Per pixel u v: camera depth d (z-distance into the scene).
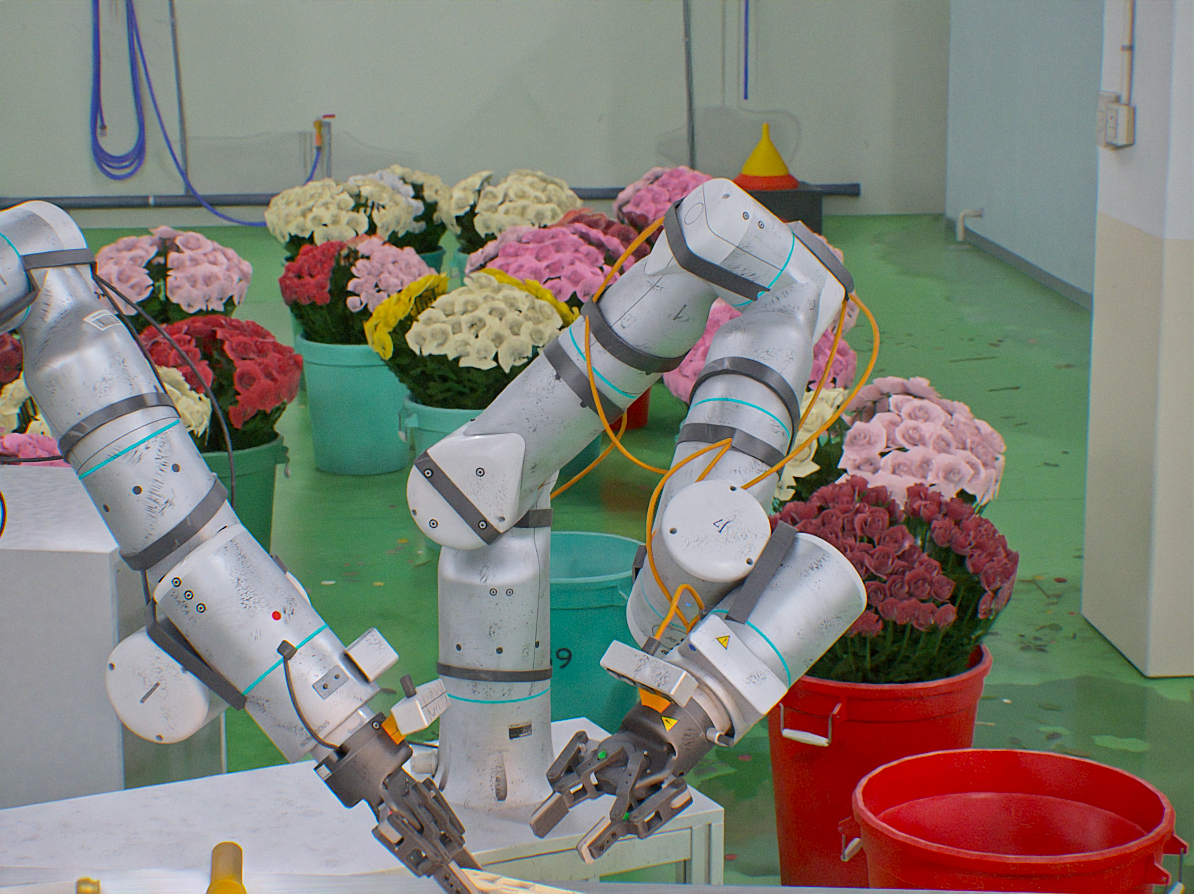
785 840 4.472
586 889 2.387
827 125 13.219
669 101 13.120
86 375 2.285
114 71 12.838
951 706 4.321
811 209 12.312
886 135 13.257
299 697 2.162
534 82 13.038
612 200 13.197
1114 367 5.905
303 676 2.164
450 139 13.058
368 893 2.380
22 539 3.600
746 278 2.617
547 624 2.884
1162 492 5.655
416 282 6.778
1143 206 5.671
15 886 2.358
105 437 2.287
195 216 13.021
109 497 2.300
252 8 12.836
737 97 13.147
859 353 9.571
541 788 2.888
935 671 4.405
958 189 12.585
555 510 7.275
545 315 6.654
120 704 2.236
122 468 2.289
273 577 2.191
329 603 6.371
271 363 6.240
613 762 2.267
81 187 12.940
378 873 2.699
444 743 2.901
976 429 5.344
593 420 2.716
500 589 2.830
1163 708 5.552
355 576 6.611
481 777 2.871
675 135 13.158
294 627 2.175
